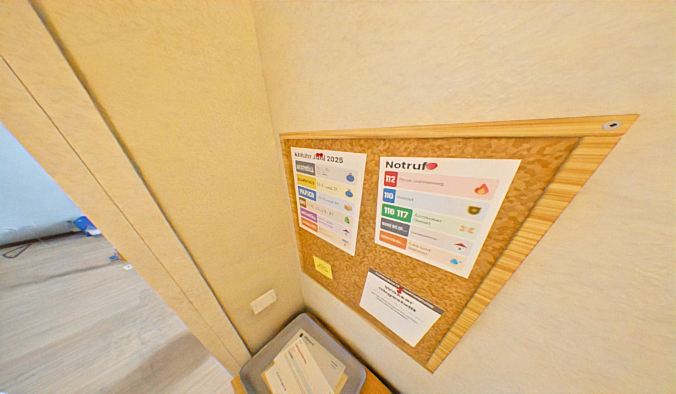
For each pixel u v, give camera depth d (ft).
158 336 3.810
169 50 0.835
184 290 1.212
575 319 0.577
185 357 3.452
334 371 1.706
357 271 1.244
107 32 0.700
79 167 0.732
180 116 0.939
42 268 5.702
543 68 0.433
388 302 1.138
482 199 0.582
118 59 0.739
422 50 0.574
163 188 0.983
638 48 0.350
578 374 0.631
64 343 3.632
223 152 1.148
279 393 1.545
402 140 0.684
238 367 1.901
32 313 4.234
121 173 0.823
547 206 0.477
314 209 1.304
